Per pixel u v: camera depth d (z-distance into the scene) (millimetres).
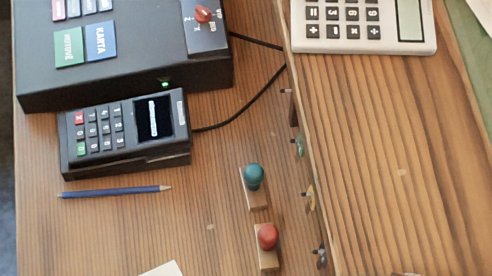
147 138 953
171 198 979
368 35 800
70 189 984
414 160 758
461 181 748
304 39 800
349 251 715
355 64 808
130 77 985
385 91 794
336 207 735
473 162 757
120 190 975
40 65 1000
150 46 992
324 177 749
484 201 739
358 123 776
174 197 980
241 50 1083
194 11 1001
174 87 1022
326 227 726
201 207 974
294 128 1027
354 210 733
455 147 765
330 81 799
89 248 948
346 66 807
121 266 938
